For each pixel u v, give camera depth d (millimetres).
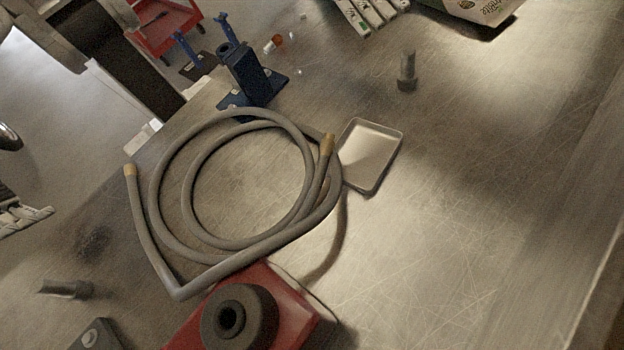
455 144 390
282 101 513
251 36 2122
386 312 316
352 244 361
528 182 343
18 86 2702
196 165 476
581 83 385
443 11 511
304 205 378
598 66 391
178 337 261
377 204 377
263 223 406
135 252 438
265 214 412
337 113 468
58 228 504
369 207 378
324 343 317
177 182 484
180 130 545
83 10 689
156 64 2270
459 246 329
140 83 840
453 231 338
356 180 399
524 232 319
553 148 354
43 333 412
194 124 543
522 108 390
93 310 409
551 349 134
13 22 608
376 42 524
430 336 296
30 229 1742
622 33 405
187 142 525
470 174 365
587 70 392
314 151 443
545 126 370
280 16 643
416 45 495
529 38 442
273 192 427
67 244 481
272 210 413
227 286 241
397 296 320
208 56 2129
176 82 2085
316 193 377
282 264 371
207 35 2283
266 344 232
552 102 383
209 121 514
